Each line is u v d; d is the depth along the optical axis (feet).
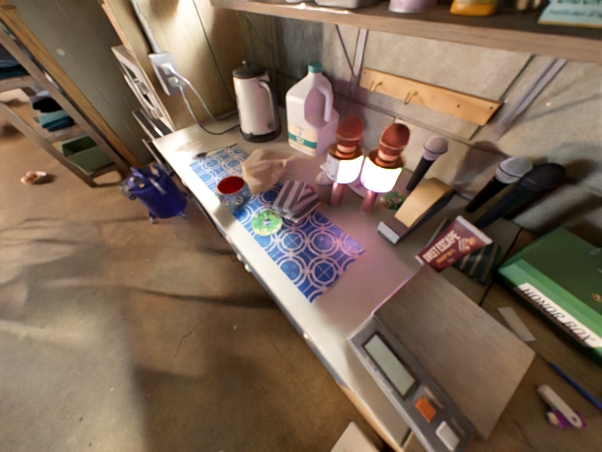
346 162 1.344
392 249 1.564
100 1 4.537
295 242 1.625
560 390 1.033
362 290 1.377
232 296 4.264
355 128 1.208
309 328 1.244
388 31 1.120
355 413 3.106
